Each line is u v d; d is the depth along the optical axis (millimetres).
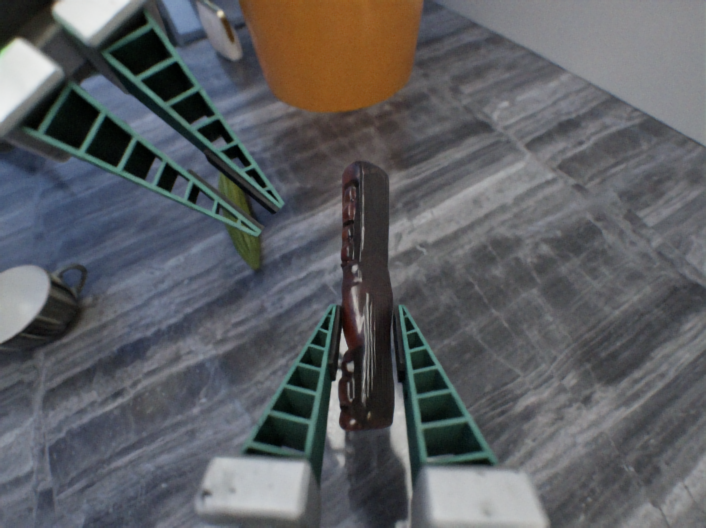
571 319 303
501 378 280
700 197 369
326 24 379
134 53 83
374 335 116
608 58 462
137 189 439
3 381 307
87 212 422
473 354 293
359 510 238
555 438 253
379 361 114
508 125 458
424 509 58
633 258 333
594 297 313
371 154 443
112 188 443
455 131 458
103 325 332
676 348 282
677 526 219
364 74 449
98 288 357
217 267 361
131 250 383
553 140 436
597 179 394
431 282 334
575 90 493
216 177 440
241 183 100
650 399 263
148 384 297
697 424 251
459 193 396
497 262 341
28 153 503
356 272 123
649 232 348
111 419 283
